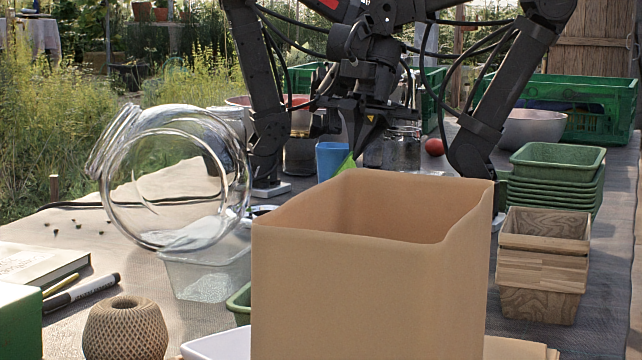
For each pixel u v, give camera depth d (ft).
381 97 4.458
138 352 2.580
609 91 7.291
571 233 3.558
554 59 26.667
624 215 4.918
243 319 2.828
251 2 4.908
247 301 2.978
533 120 6.695
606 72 26.226
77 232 4.312
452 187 1.853
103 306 2.641
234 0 4.956
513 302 3.249
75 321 3.144
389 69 4.551
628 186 5.713
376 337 1.390
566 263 3.142
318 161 5.004
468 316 1.635
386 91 4.522
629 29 25.793
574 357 2.934
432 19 4.626
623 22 25.816
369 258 1.371
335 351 1.420
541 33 4.313
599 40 26.041
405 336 1.367
